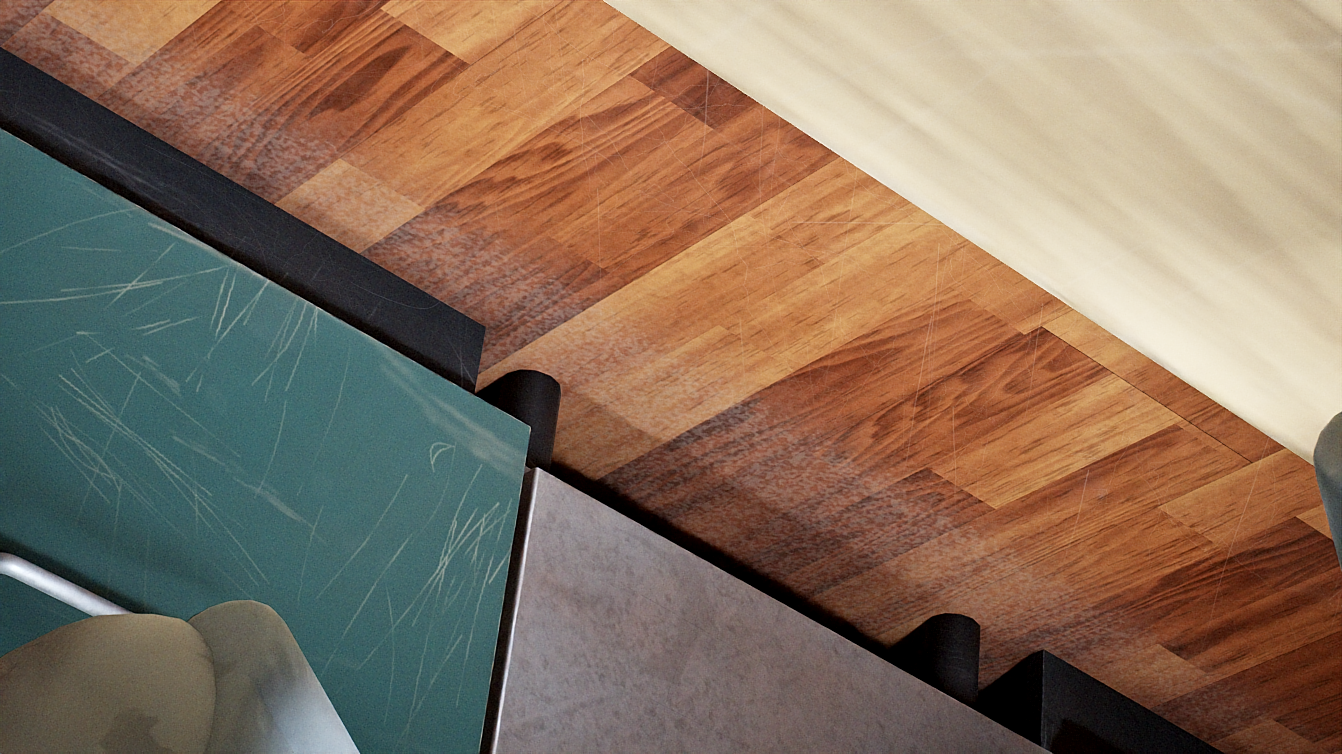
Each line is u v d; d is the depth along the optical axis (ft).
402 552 5.485
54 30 5.633
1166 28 0.779
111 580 5.033
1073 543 6.612
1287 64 0.785
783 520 6.657
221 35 5.597
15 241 5.212
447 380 5.751
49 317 5.188
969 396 6.232
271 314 5.528
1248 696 7.031
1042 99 0.805
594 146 5.735
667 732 5.827
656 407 6.374
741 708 5.990
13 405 5.057
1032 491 6.474
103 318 5.265
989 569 6.726
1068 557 6.657
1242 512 6.456
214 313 5.438
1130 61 0.790
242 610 0.321
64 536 5.009
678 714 5.868
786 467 6.497
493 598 5.583
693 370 6.259
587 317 6.155
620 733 5.744
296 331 5.550
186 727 0.307
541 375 6.311
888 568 6.764
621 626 5.870
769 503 6.611
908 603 6.868
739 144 5.689
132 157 5.778
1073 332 6.031
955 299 5.987
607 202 5.862
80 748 0.305
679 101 5.611
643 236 5.932
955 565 6.727
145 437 5.211
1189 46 0.783
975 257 5.879
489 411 5.788
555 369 6.305
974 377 6.180
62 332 5.192
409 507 5.544
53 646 0.323
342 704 5.240
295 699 0.319
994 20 0.783
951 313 6.023
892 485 6.510
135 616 0.323
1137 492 6.438
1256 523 6.483
